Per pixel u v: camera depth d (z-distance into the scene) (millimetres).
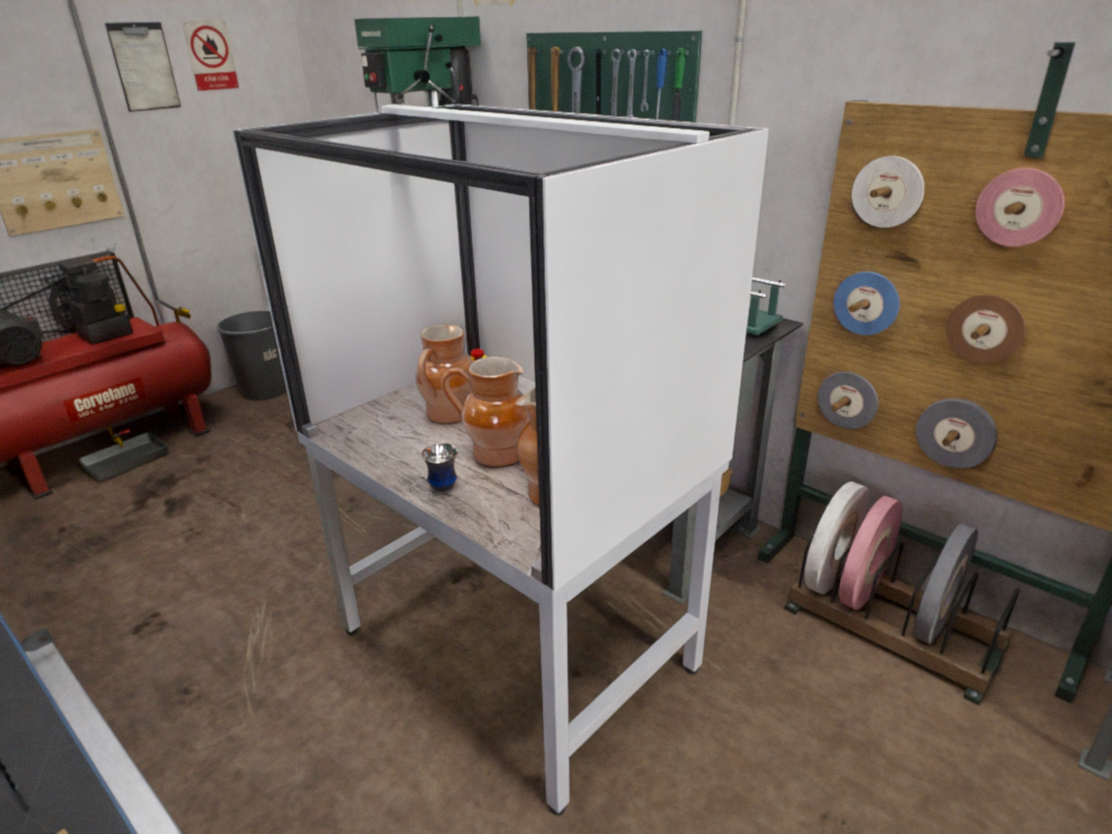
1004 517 2118
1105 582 1956
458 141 1990
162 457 3223
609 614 2313
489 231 2072
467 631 2261
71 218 3071
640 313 1290
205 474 3092
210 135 3394
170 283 3463
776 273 2319
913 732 1910
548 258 1071
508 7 2645
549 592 1383
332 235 1834
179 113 3269
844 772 1813
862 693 2023
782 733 1916
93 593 2450
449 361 1874
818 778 1800
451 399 1752
